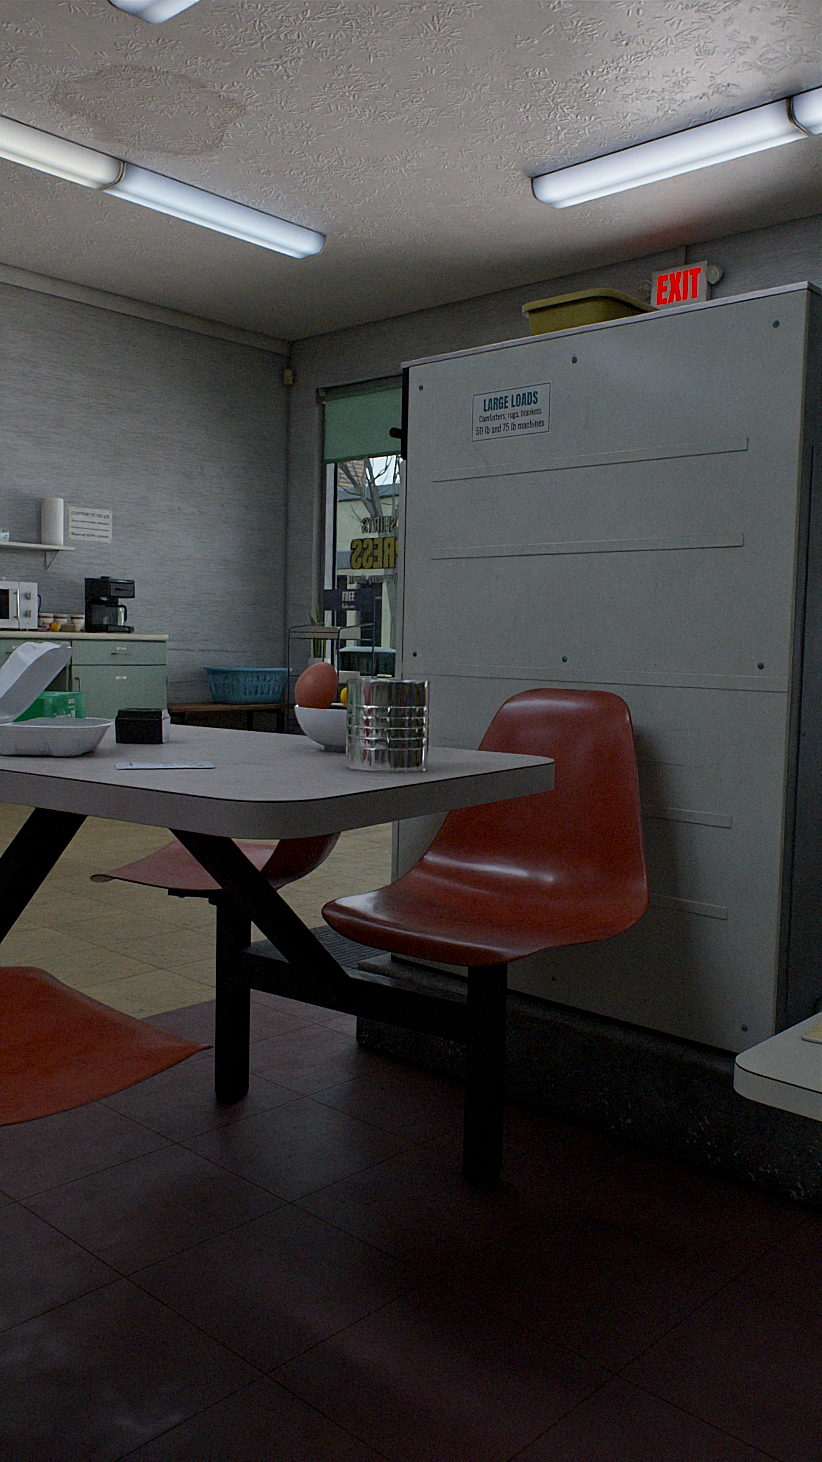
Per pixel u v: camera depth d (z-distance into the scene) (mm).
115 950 3288
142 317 7245
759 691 1941
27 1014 1349
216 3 3812
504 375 2282
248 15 3882
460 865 2114
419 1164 1989
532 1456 1281
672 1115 2026
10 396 6660
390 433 2519
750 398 1932
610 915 1881
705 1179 1957
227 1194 1866
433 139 4809
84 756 1486
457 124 4664
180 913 3742
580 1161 2015
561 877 2028
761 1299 1600
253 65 4221
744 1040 1984
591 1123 2144
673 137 4696
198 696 7773
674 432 2031
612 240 5961
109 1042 1249
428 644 2446
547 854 2060
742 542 1948
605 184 5026
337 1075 2385
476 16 3855
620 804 1974
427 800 1306
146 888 4099
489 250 6156
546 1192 1898
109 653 6691
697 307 1991
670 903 2069
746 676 1954
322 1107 2221
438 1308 1561
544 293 6639
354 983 2048
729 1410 1366
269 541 8131
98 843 4954
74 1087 1128
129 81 4365
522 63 4161
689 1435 1321
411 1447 1291
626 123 4620
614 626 2130
